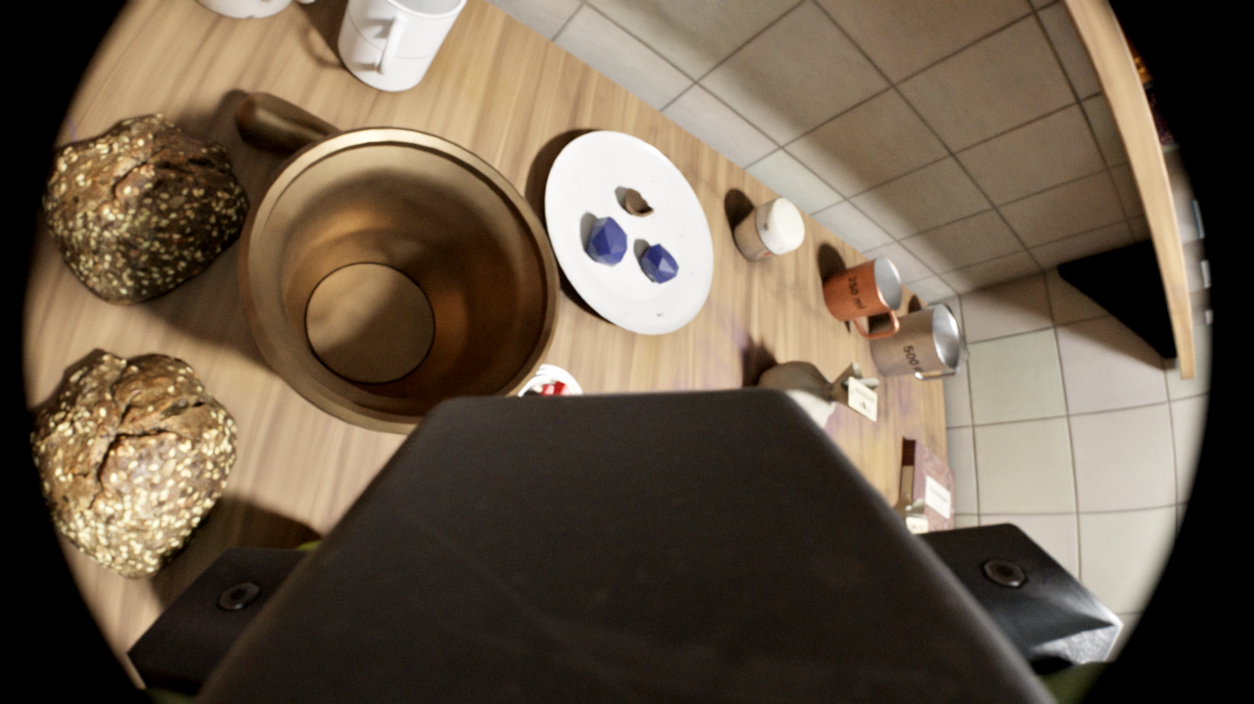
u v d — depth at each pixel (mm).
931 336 676
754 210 588
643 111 555
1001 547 52
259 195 201
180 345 274
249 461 284
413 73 371
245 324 297
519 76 463
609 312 444
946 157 606
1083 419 707
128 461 217
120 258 237
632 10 481
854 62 501
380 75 361
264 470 288
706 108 592
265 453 290
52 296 234
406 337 330
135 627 228
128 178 236
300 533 292
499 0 484
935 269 858
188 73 298
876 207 723
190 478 240
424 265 332
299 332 283
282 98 334
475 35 443
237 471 279
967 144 579
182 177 257
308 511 298
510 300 290
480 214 283
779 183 703
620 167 502
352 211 275
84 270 232
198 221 265
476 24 446
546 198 426
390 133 240
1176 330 463
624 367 466
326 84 355
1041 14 403
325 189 235
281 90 334
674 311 496
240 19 323
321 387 202
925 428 815
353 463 319
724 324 562
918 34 457
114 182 236
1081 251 736
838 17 456
